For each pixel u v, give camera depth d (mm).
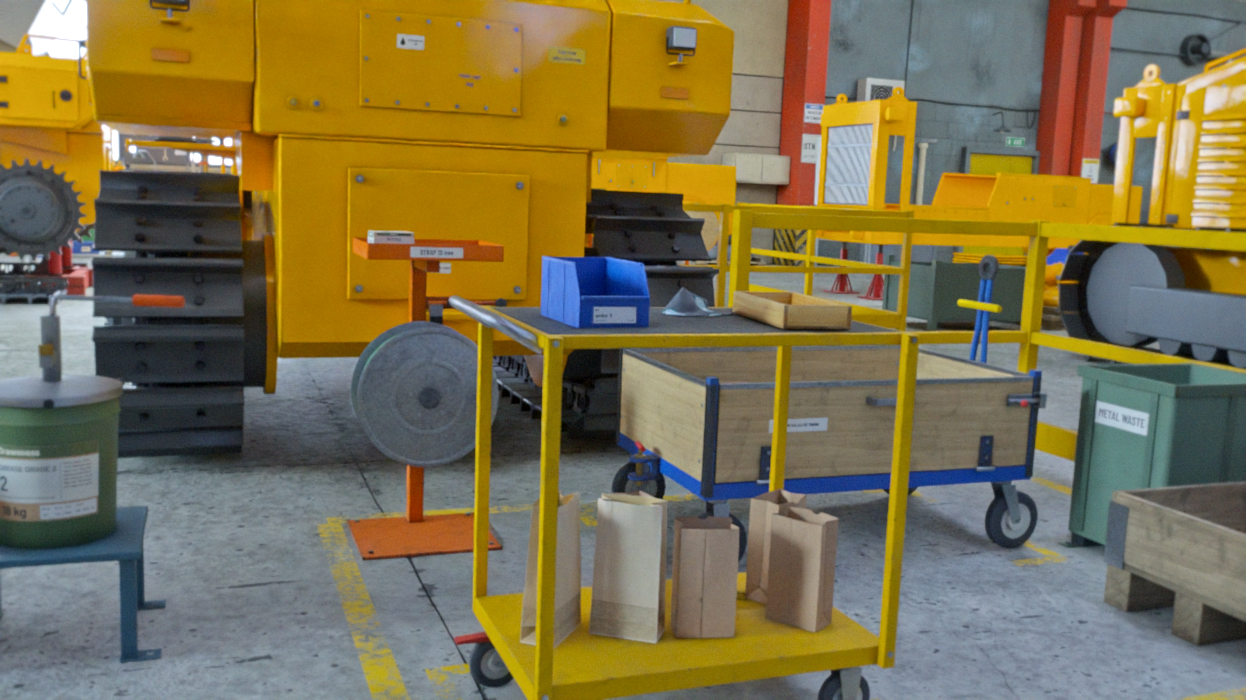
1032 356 4935
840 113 13682
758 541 2623
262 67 3898
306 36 3934
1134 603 3230
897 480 2331
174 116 3966
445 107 4131
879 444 3492
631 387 3864
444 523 3782
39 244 9735
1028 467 3712
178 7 3778
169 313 3966
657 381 3641
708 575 2385
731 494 3335
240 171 4223
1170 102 8533
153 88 3833
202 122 4018
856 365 4295
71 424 2573
